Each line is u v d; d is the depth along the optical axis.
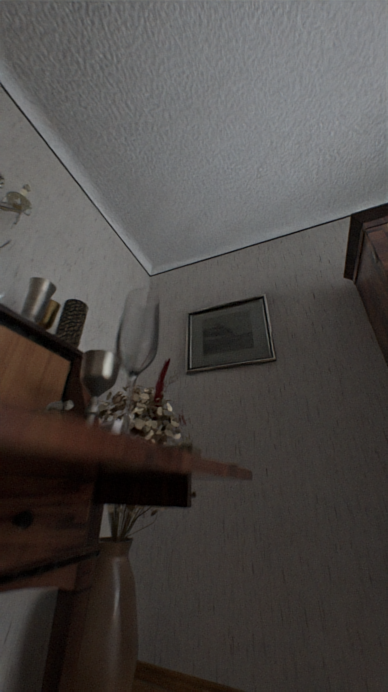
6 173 1.249
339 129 1.504
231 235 2.146
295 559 1.160
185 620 1.212
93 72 1.316
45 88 1.372
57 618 0.654
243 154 1.625
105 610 0.876
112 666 0.810
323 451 1.304
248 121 1.479
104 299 1.771
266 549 1.215
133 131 1.531
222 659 1.105
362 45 1.219
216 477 0.498
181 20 1.164
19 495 0.581
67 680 0.609
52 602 1.084
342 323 1.561
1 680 0.880
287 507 1.257
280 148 1.593
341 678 0.961
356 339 1.487
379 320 1.313
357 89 1.353
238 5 1.125
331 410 1.373
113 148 1.610
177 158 1.652
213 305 2.014
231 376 1.684
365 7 1.123
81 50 1.250
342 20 1.155
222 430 1.547
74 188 1.692
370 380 1.366
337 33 1.188
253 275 1.996
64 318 1.124
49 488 0.649
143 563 1.388
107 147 1.606
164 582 1.312
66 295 1.461
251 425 1.496
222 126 1.502
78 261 1.602
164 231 2.125
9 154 1.284
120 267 2.029
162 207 1.943
